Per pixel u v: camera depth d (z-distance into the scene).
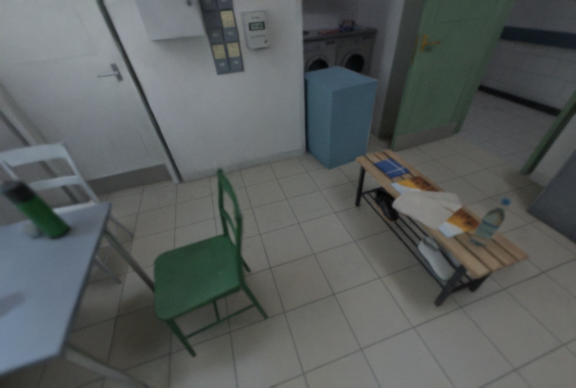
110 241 1.238
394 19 2.294
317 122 2.432
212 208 2.223
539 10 3.064
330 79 2.278
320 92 2.201
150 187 2.520
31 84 1.794
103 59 1.836
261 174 2.579
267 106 2.341
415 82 2.271
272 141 2.589
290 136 2.621
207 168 2.542
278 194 2.317
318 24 3.910
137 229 2.079
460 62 2.313
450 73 2.350
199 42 1.869
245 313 1.491
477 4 2.016
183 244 1.926
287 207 2.175
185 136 2.270
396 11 2.248
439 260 1.432
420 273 1.622
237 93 2.183
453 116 2.729
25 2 1.548
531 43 3.219
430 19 1.953
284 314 1.473
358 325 1.402
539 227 1.849
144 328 1.459
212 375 1.261
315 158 2.751
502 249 1.203
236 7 1.810
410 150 2.761
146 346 1.383
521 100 3.474
